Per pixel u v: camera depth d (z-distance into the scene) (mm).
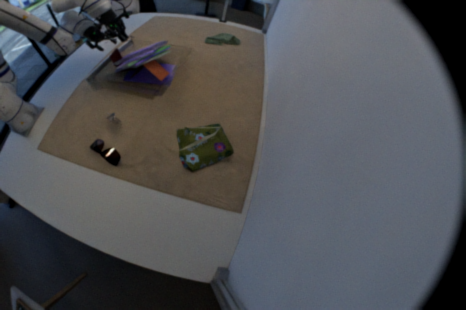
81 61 788
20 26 240
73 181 575
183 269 493
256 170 595
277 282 235
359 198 145
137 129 637
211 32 877
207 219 544
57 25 2465
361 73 145
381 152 118
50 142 623
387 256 65
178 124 644
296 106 403
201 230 534
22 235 1187
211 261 501
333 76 231
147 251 510
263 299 238
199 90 698
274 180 440
